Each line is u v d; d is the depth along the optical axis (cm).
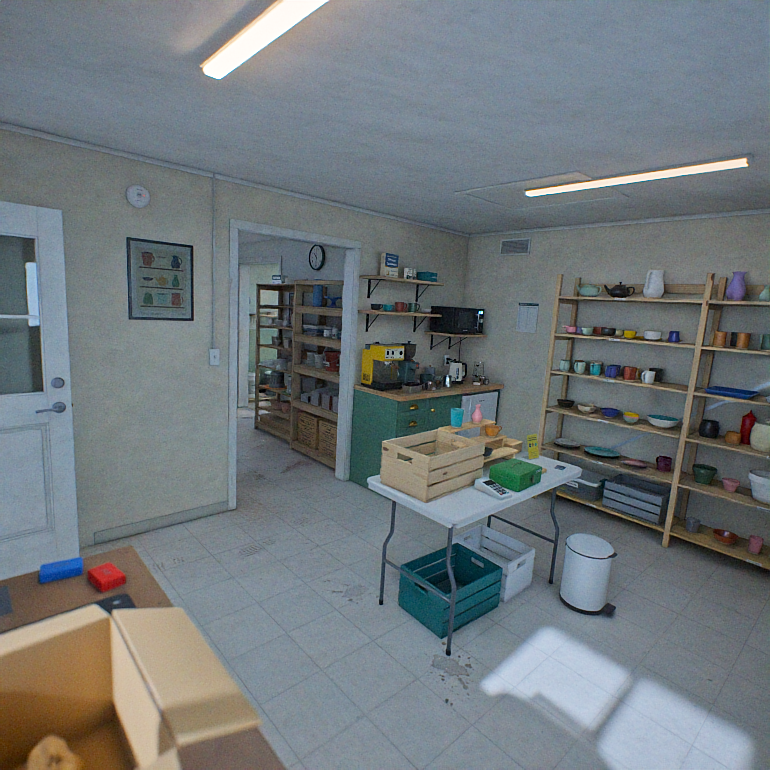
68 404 267.4
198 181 311.4
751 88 161.5
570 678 216.3
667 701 206.6
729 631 256.6
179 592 261.1
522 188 306.4
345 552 313.7
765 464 330.7
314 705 193.4
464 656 226.0
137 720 68.5
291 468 464.0
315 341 473.1
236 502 379.7
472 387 452.8
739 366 337.9
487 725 189.0
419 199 357.2
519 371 470.0
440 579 281.4
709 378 349.8
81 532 298.4
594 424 418.0
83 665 75.8
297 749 174.0
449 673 214.9
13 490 256.2
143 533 322.3
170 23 143.9
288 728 182.3
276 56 159.6
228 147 260.4
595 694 208.0
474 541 308.9
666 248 367.0
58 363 260.9
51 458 265.9
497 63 155.4
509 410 481.5
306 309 481.1
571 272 424.1
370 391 411.7
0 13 144.1
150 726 63.3
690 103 175.2
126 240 288.6
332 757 171.8
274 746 174.7
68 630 73.6
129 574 123.2
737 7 121.0
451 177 292.5
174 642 74.6
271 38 140.9
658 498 351.7
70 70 179.3
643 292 357.8
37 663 71.3
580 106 183.3
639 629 253.7
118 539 312.5
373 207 396.8
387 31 141.1
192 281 317.5
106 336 290.1
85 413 289.2
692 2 120.2
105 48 161.2
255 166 294.8
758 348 320.0
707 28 130.3
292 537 329.2
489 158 251.9
